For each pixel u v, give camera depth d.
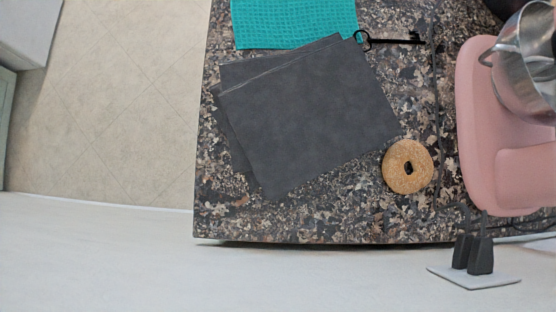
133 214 1.075
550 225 0.534
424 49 0.578
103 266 0.336
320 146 0.508
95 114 1.503
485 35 0.553
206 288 0.303
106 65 1.530
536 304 0.203
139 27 1.549
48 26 1.454
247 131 0.505
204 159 0.559
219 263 0.424
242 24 0.584
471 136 0.526
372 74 0.522
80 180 1.468
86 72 1.528
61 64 1.536
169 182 1.465
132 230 0.671
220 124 0.546
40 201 1.155
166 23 1.549
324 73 0.518
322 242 0.543
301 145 0.507
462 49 0.554
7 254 0.293
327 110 0.513
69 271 0.289
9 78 1.369
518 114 0.461
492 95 0.532
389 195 0.550
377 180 0.553
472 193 0.524
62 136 1.493
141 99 1.507
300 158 0.506
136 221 0.861
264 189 0.500
